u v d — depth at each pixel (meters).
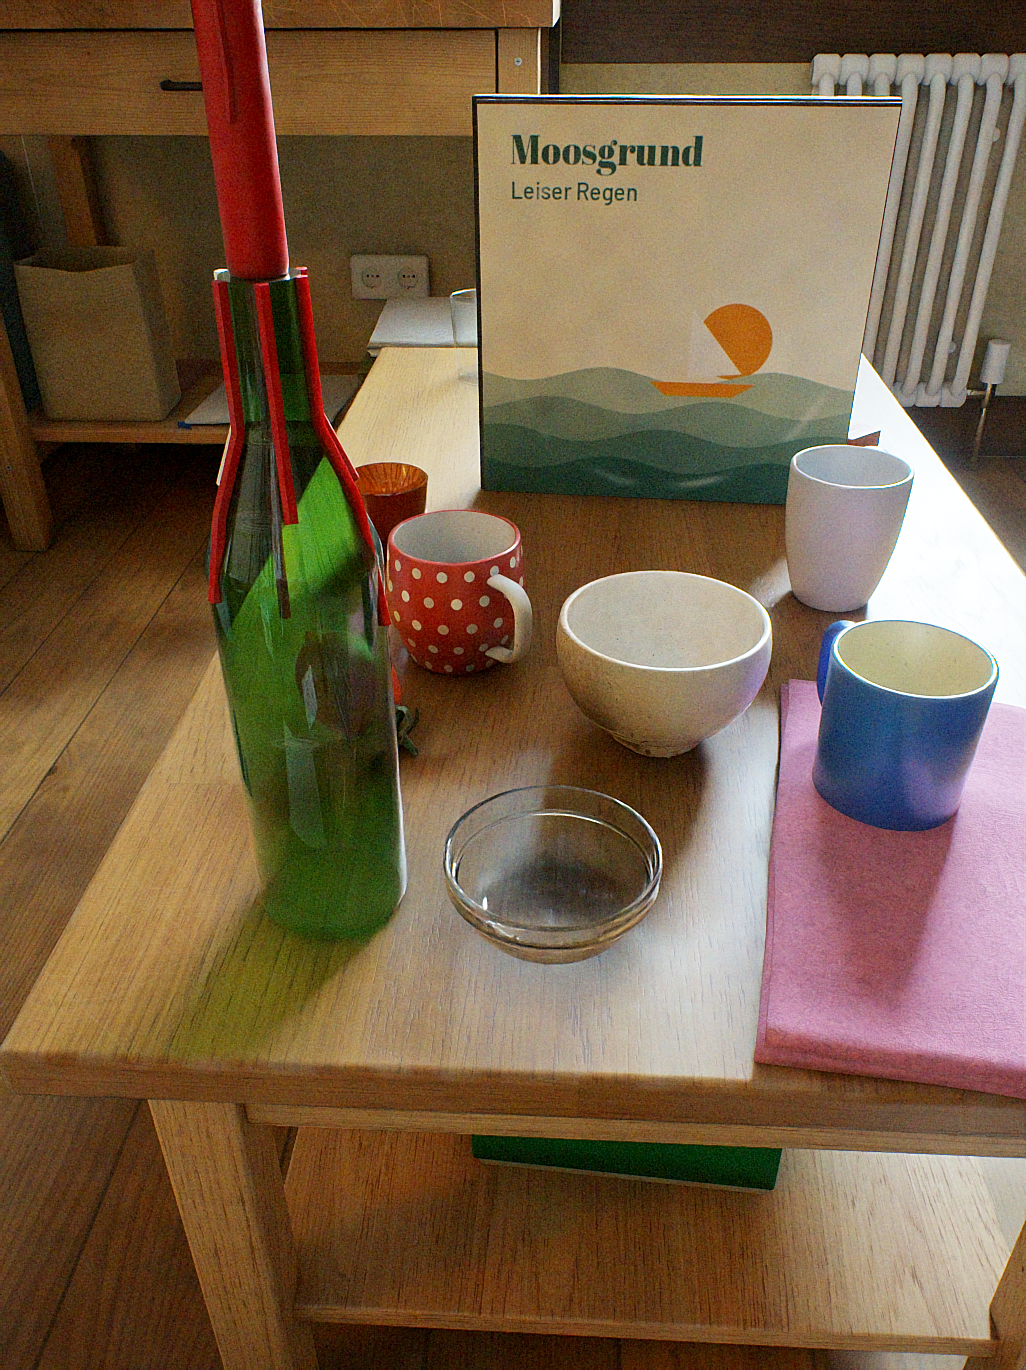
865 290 0.870
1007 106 1.913
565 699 0.713
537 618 0.804
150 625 1.719
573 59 1.957
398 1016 0.496
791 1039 0.470
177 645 1.667
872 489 0.742
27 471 1.867
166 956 0.527
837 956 0.509
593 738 0.677
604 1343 0.812
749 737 0.677
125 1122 0.972
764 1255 0.715
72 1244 0.878
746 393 0.925
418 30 1.486
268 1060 0.477
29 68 1.534
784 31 1.917
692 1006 0.500
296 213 2.121
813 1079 0.467
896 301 2.031
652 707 0.600
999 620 0.798
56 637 1.689
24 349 2.106
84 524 2.040
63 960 0.526
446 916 0.549
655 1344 0.812
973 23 1.896
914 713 0.535
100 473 2.250
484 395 0.956
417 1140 0.787
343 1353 0.807
